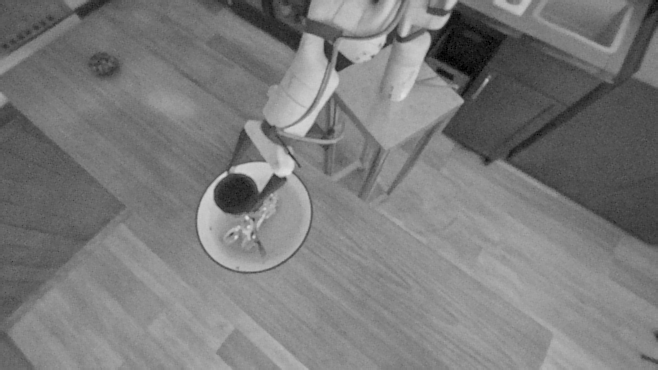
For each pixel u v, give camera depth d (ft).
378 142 2.640
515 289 5.383
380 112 2.762
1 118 3.207
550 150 5.252
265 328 2.012
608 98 4.021
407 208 5.958
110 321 5.079
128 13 8.011
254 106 6.877
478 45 5.712
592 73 3.634
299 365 4.867
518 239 5.745
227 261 1.976
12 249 4.132
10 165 3.494
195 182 2.422
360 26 1.040
